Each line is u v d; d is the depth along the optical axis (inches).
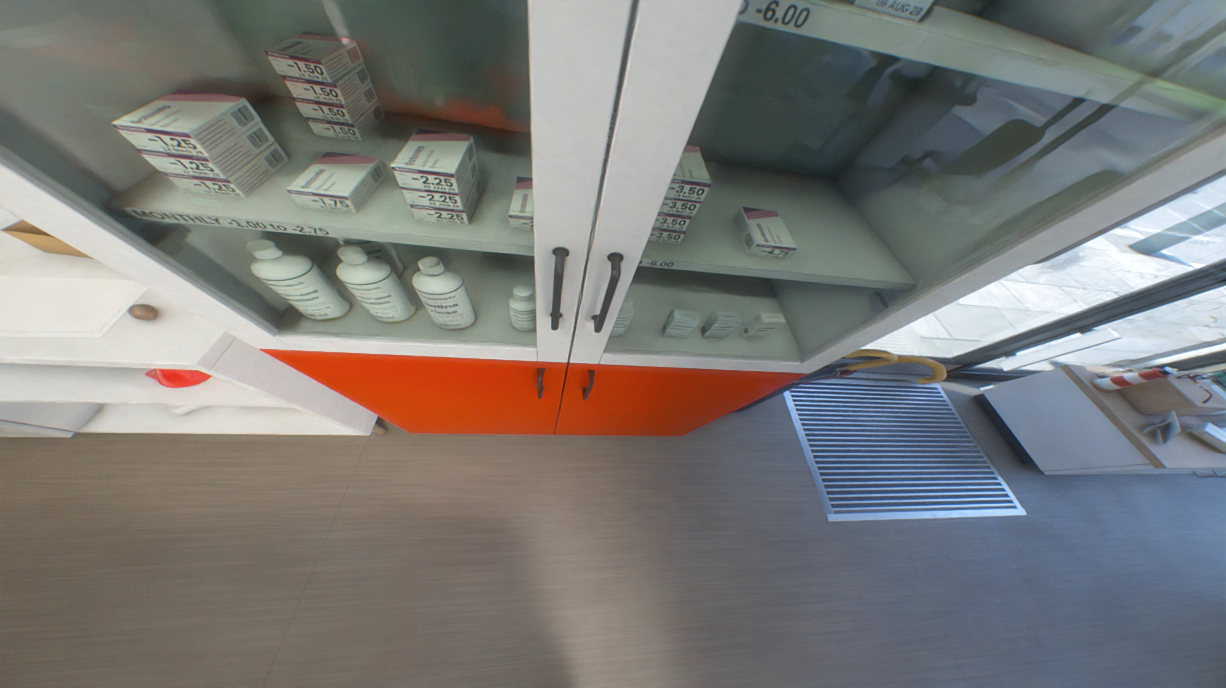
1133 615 53.55
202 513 42.42
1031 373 79.26
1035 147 15.31
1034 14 15.80
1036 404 65.64
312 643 37.36
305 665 36.32
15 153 10.46
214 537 41.26
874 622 47.24
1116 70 11.30
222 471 45.34
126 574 38.18
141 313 21.35
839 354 24.78
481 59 19.33
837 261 19.88
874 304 21.90
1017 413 68.19
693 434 59.73
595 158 10.36
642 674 40.22
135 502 42.00
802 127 23.22
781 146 24.43
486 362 24.84
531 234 16.81
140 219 14.85
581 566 45.57
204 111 13.52
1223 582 59.42
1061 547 58.38
